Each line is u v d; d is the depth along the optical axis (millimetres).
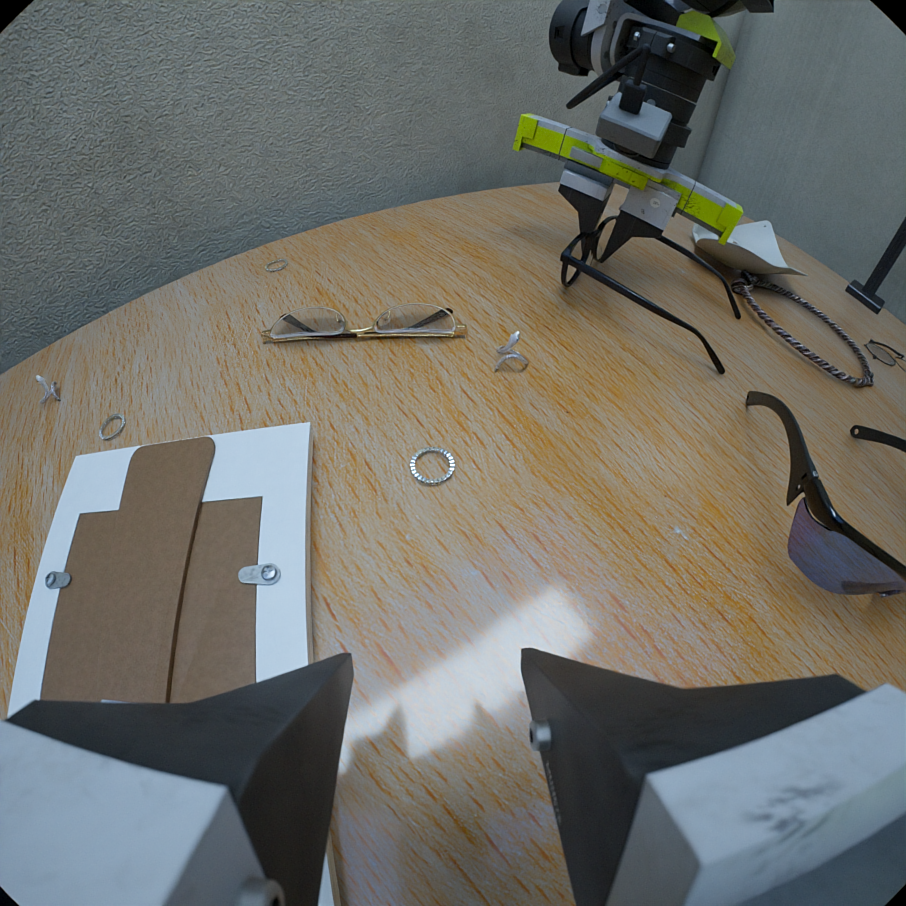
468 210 415
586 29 186
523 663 87
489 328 279
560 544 186
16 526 172
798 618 159
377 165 423
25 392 242
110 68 196
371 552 182
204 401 234
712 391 254
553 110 472
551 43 214
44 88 173
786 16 383
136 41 193
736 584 172
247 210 378
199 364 255
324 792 54
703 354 278
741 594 169
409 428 224
